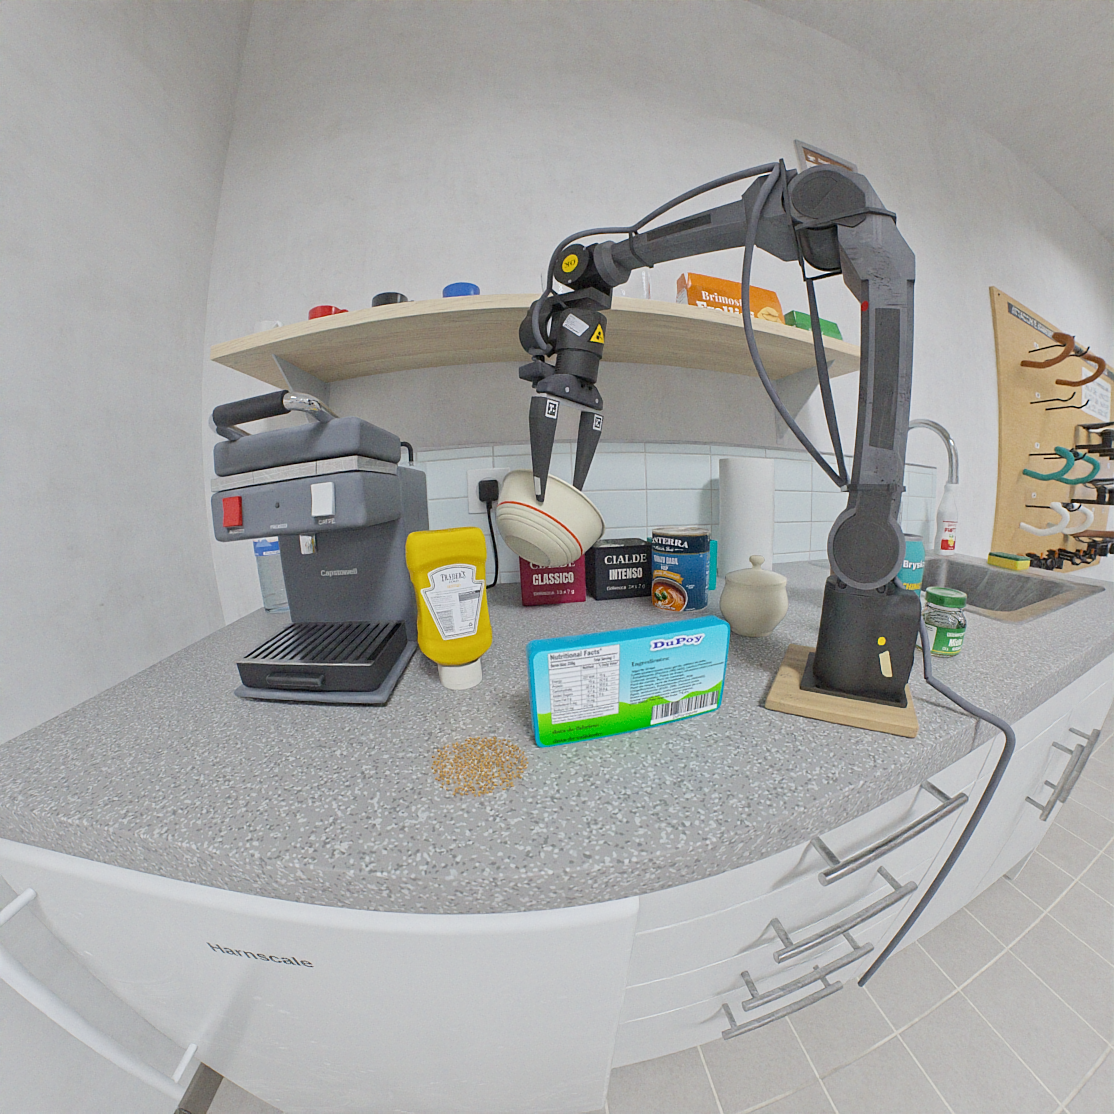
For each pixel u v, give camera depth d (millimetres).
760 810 170
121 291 347
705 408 747
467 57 498
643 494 759
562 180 610
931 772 186
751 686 310
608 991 187
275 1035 170
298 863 133
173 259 431
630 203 638
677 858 156
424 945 152
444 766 227
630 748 245
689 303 545
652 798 195
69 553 318
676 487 765
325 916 144
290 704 287
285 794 179
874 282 185
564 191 617
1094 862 439
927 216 710
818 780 181
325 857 140
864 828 246
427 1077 209
